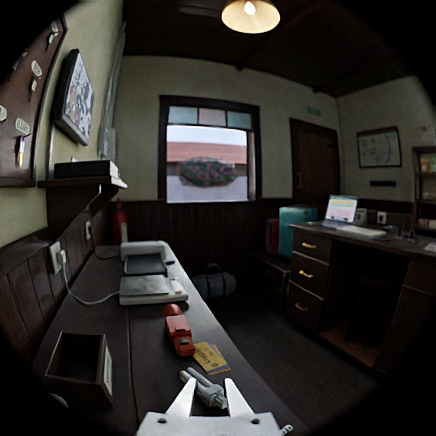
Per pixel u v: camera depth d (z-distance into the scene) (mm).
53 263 517
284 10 1231
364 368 869
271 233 2335
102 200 1178
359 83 2270
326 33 1421
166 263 971
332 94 2890
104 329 435
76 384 184
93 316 484
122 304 562
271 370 1124
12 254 293
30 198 418
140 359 350
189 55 2152
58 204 541
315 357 1168
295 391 884
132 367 321
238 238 2575
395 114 1963
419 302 604
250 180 2692
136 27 1476
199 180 12484
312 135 2863
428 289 564
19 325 258
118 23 1206
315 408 697
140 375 302
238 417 104
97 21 672
